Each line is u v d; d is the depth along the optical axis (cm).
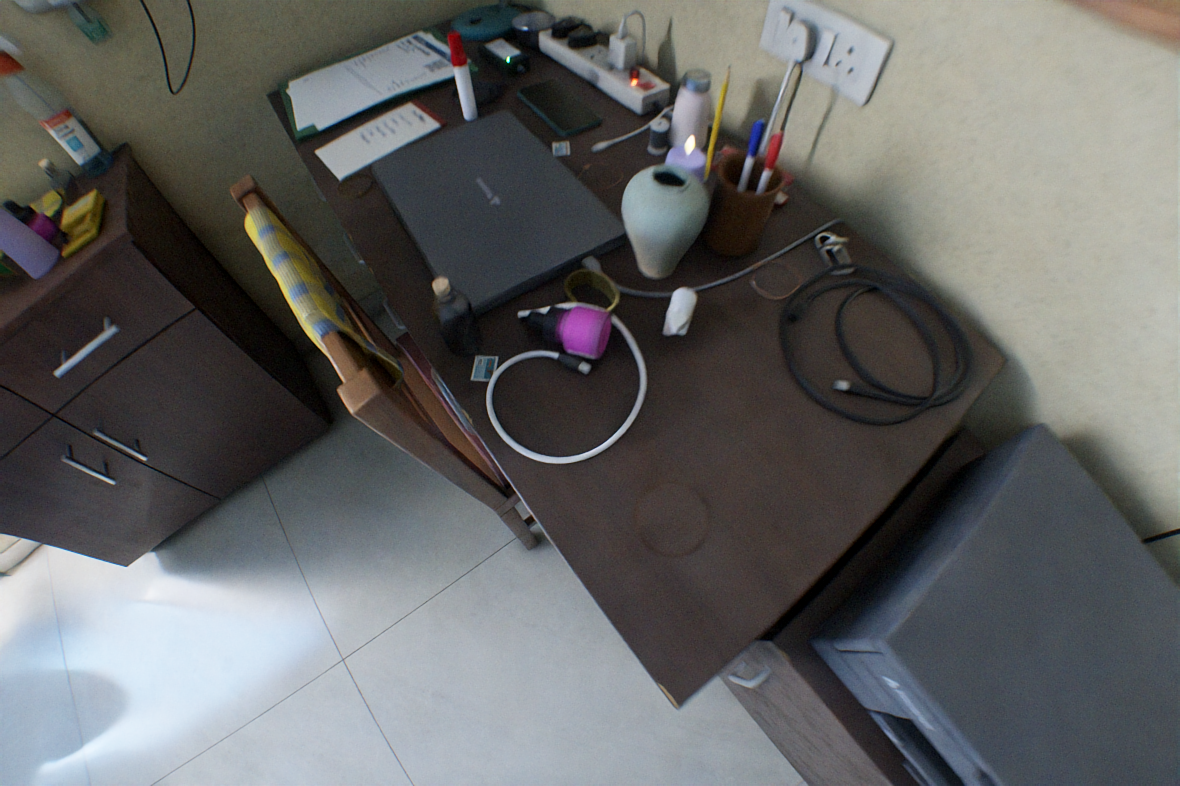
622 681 100.0
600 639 104.1
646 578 40.5
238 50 71.4
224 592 105.8
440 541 113.8
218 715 92.1
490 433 46.6
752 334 52.3
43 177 59.8
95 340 58.7
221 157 84.3
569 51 75.0
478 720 95.8
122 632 98.4
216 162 84.2
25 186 58.5
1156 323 36.0
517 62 75.2
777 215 61.2
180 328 72.7
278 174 95.7
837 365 50.5
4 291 51.0
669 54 73.8
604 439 46.4
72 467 71.7
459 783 89.6
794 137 64.6
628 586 40.2
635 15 73.9
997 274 50.8
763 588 40.1
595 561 41.2
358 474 121.3
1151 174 30.2
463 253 54.8
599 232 56.4
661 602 39.6
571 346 47.8
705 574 40.7
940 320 53.7
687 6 64.6
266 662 98.9
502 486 76.7
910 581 40.5
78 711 87.3
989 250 50.1
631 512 43.2
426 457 48.5
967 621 35.5
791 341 51.9
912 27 42.3
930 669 33.9
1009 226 46.4
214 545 111.2
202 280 81.9
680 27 68.3
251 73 76.4
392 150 66.8
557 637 104.2
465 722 95.5
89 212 54.8
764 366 50.4
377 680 98.8
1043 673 32.8
